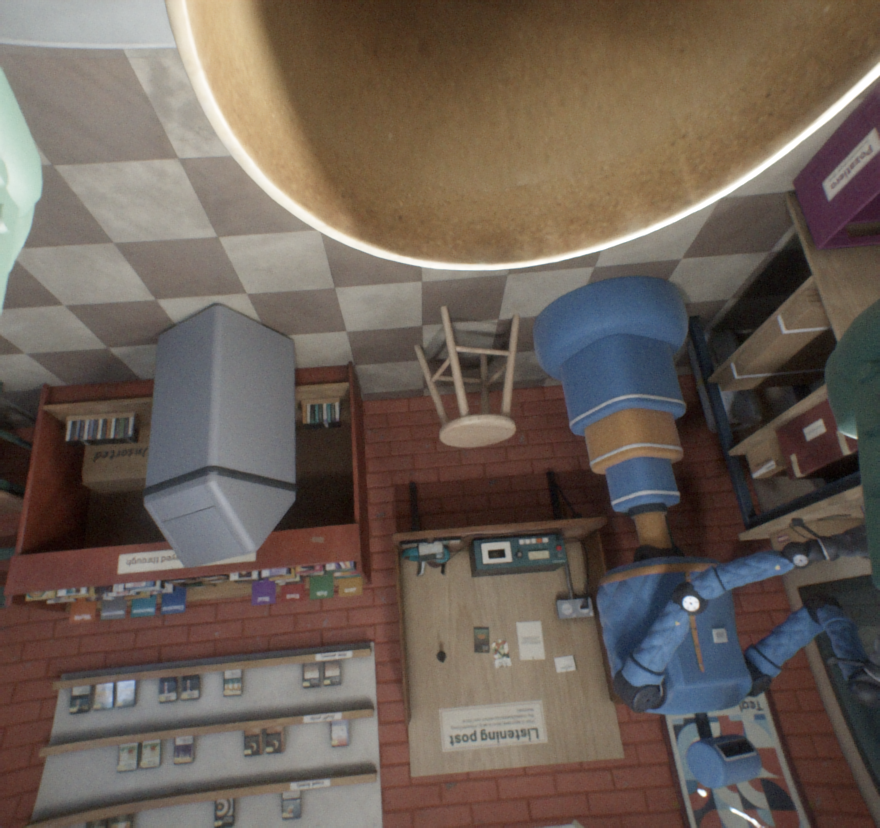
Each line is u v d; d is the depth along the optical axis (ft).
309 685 8.401
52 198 5.460
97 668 8.610
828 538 5.421
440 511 9.359
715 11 0.580
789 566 5.489
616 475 7.290
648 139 0.622
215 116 0.442
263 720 8.100
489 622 8.704
